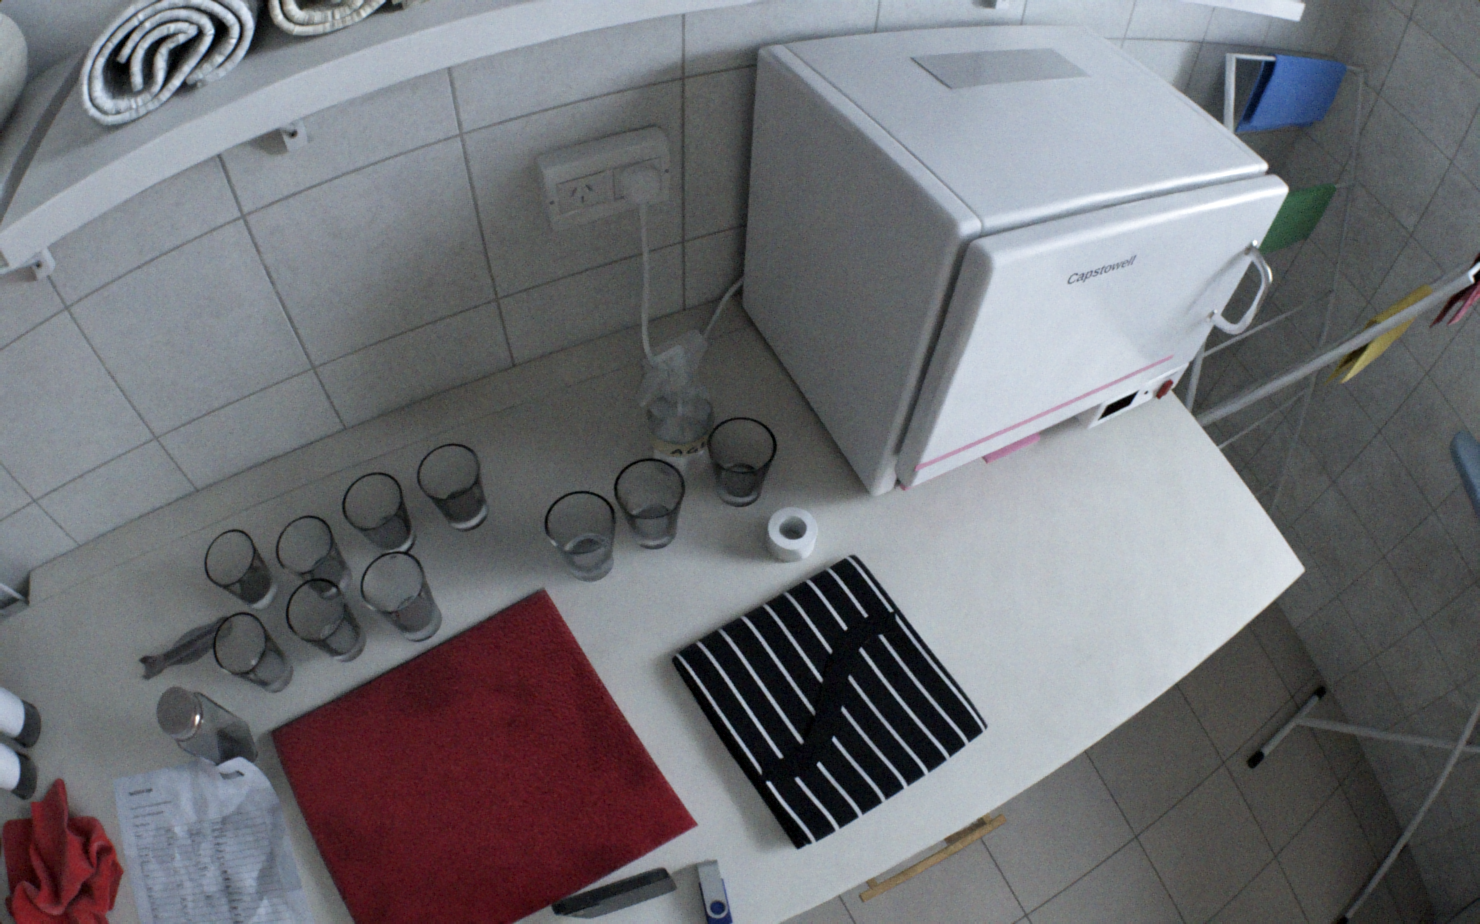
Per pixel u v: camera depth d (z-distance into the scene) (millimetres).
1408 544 1231
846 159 561
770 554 724
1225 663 1594
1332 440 1395
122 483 657
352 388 748
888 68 599
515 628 660
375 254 641
